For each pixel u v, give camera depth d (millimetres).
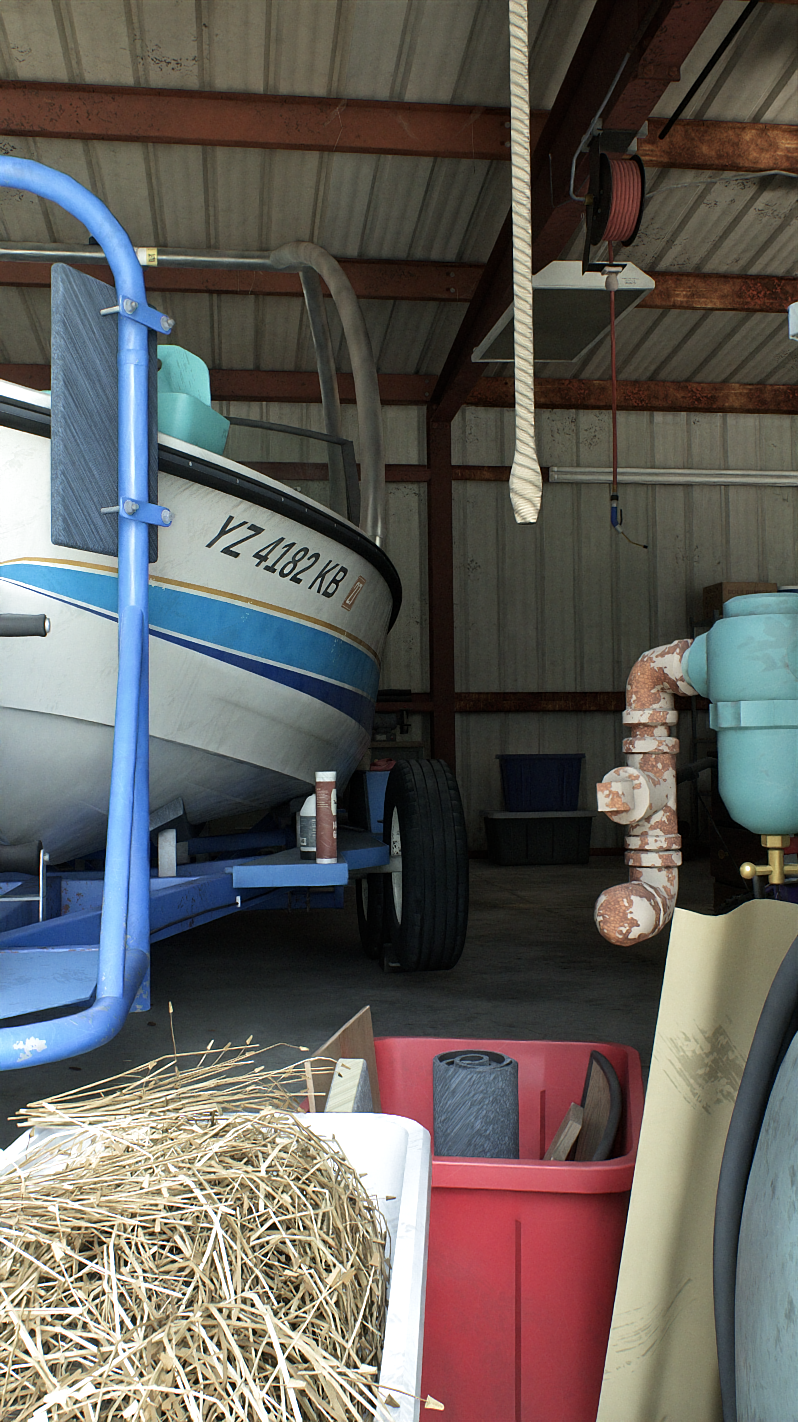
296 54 5762
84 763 2589
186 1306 741
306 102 6113
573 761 9053
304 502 2644
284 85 5982
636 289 5876
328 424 5612
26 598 2156
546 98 6137
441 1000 4064
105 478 1997
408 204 7106
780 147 6442
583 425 9891
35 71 5842
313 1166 893
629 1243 991
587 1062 1838
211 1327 688
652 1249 983
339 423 5620
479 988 4265
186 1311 698
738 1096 774
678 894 7015
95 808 2825
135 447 1998
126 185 6830
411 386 9570
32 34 5578
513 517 9789
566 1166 1294
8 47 5692
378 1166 1087
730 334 9028
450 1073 1389
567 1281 1316
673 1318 1033
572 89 5714
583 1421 1324
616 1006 3934
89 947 2005
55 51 5696
